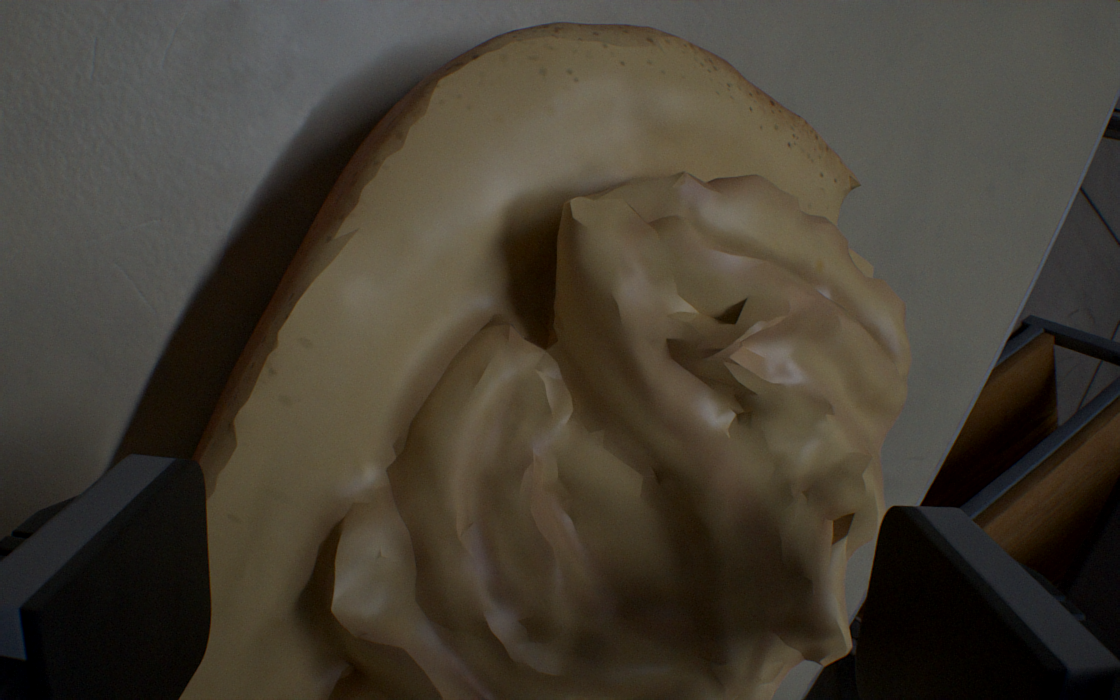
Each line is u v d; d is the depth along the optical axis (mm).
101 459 125
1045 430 1385
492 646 107
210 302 126
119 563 75
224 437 104
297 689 113
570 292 102
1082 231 1409
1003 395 1309
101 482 84
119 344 122
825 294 110
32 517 84
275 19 120
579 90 108
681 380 102
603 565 112
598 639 110
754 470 105
